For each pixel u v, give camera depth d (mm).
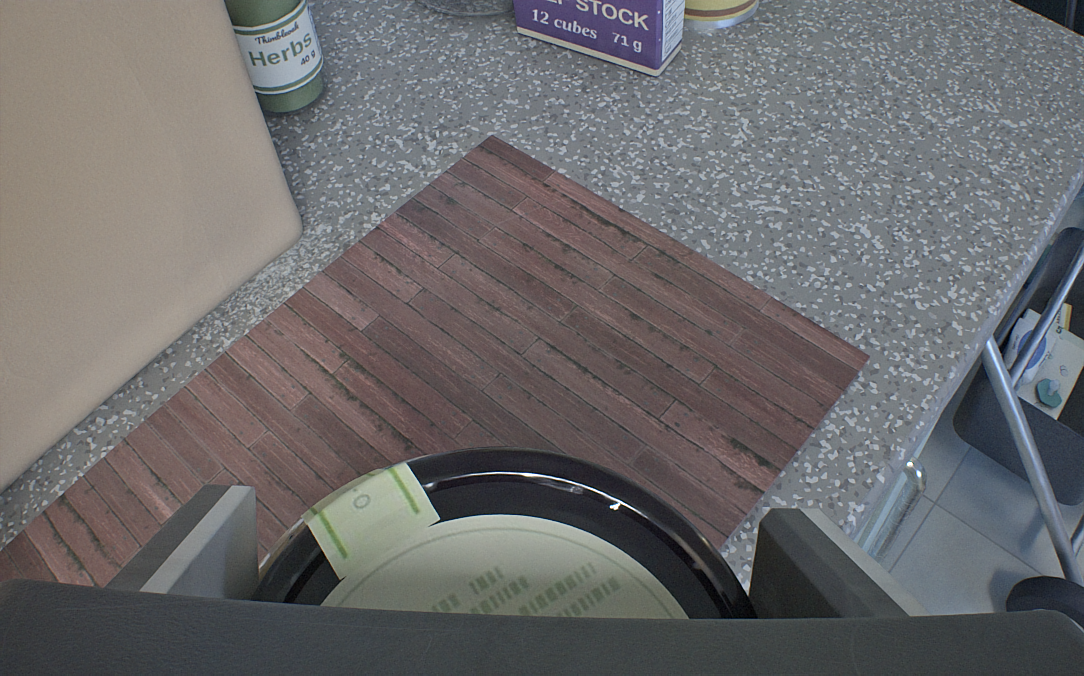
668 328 394
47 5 281
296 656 64
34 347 350
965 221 423
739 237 426
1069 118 463
